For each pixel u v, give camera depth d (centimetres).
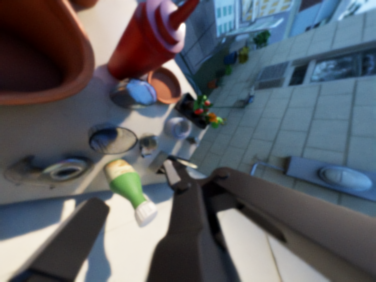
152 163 33.0
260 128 106.3
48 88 14.0
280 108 106.9
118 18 17.5
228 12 98.2
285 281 20.2
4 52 11.2
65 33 8.7
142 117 26.5
